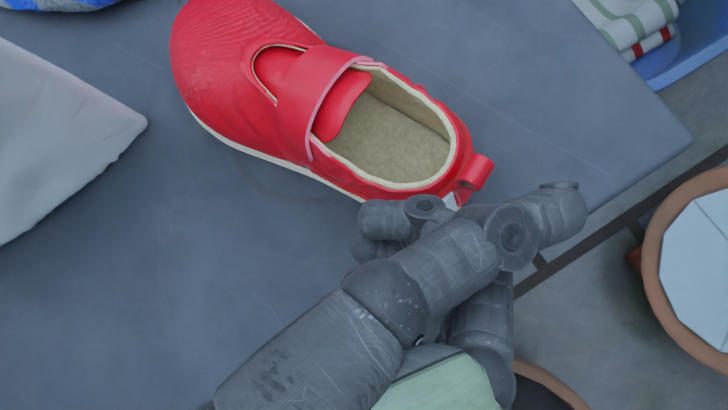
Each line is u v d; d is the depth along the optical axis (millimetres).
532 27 262
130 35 310
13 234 290
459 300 116
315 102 206
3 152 234
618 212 948
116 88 306
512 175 253
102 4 303
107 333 282
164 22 307
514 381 112
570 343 929
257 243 273
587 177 245
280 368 97
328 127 207
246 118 244
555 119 253
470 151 209
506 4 267
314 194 271
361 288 108
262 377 97
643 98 246
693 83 957
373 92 261
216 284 274
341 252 263
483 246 116
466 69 266
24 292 297
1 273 302
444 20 272
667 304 821
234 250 275
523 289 961
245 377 99
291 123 216
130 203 292
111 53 311
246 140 260
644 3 929
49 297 293
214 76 246
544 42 260
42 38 323
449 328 125
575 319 934
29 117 229
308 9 289
